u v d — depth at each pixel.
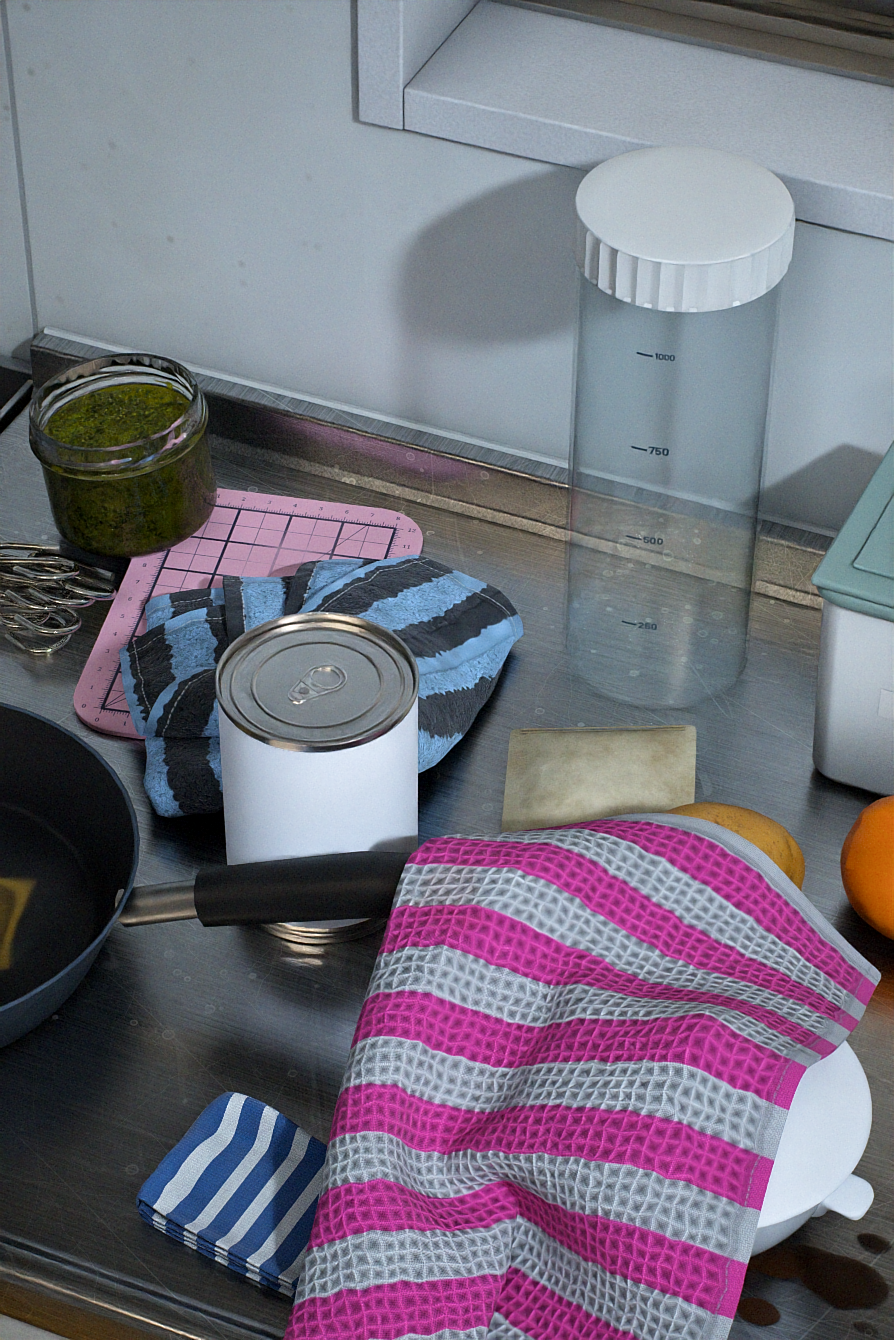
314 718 1.189
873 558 1.253
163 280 1.475
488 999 1.137
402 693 1.200
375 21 1.327
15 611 1.405
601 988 1.127
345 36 1.344
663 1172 1.067
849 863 1.238
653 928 1.160
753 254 1.202
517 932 1.143
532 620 1.403
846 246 1.307
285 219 1.422
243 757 1.192
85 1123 1.172
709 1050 1.078
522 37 1.378
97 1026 1.210
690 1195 1.063
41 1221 1.136
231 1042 1.204
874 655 1.260
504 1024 1.135
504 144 1.340
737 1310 1.106
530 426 1.439
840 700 1.284
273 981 1.229
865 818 1.246
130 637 1.387
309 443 1.480
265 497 1.467
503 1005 1.138
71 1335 1.114
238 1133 1.158
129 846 1.232
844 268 1.314
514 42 1.375
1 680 1.368
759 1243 1.085
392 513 1.458
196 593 1.388
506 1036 1.133
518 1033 1.133
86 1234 1.131
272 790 1.193
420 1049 1.122
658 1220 1.062
